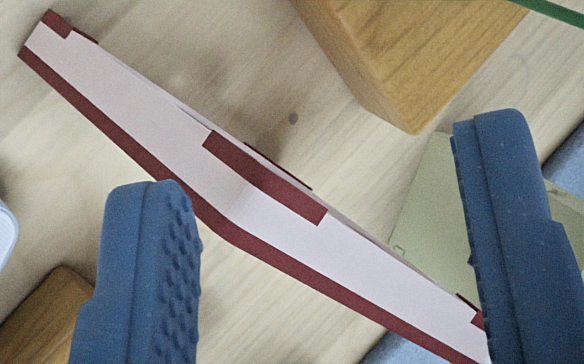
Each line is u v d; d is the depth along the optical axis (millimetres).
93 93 235
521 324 107
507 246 115
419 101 333
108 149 305
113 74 233
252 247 190
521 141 125
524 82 423
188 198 149
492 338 108
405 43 317
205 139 200
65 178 300
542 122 444
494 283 112
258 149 344
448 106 398
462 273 378
